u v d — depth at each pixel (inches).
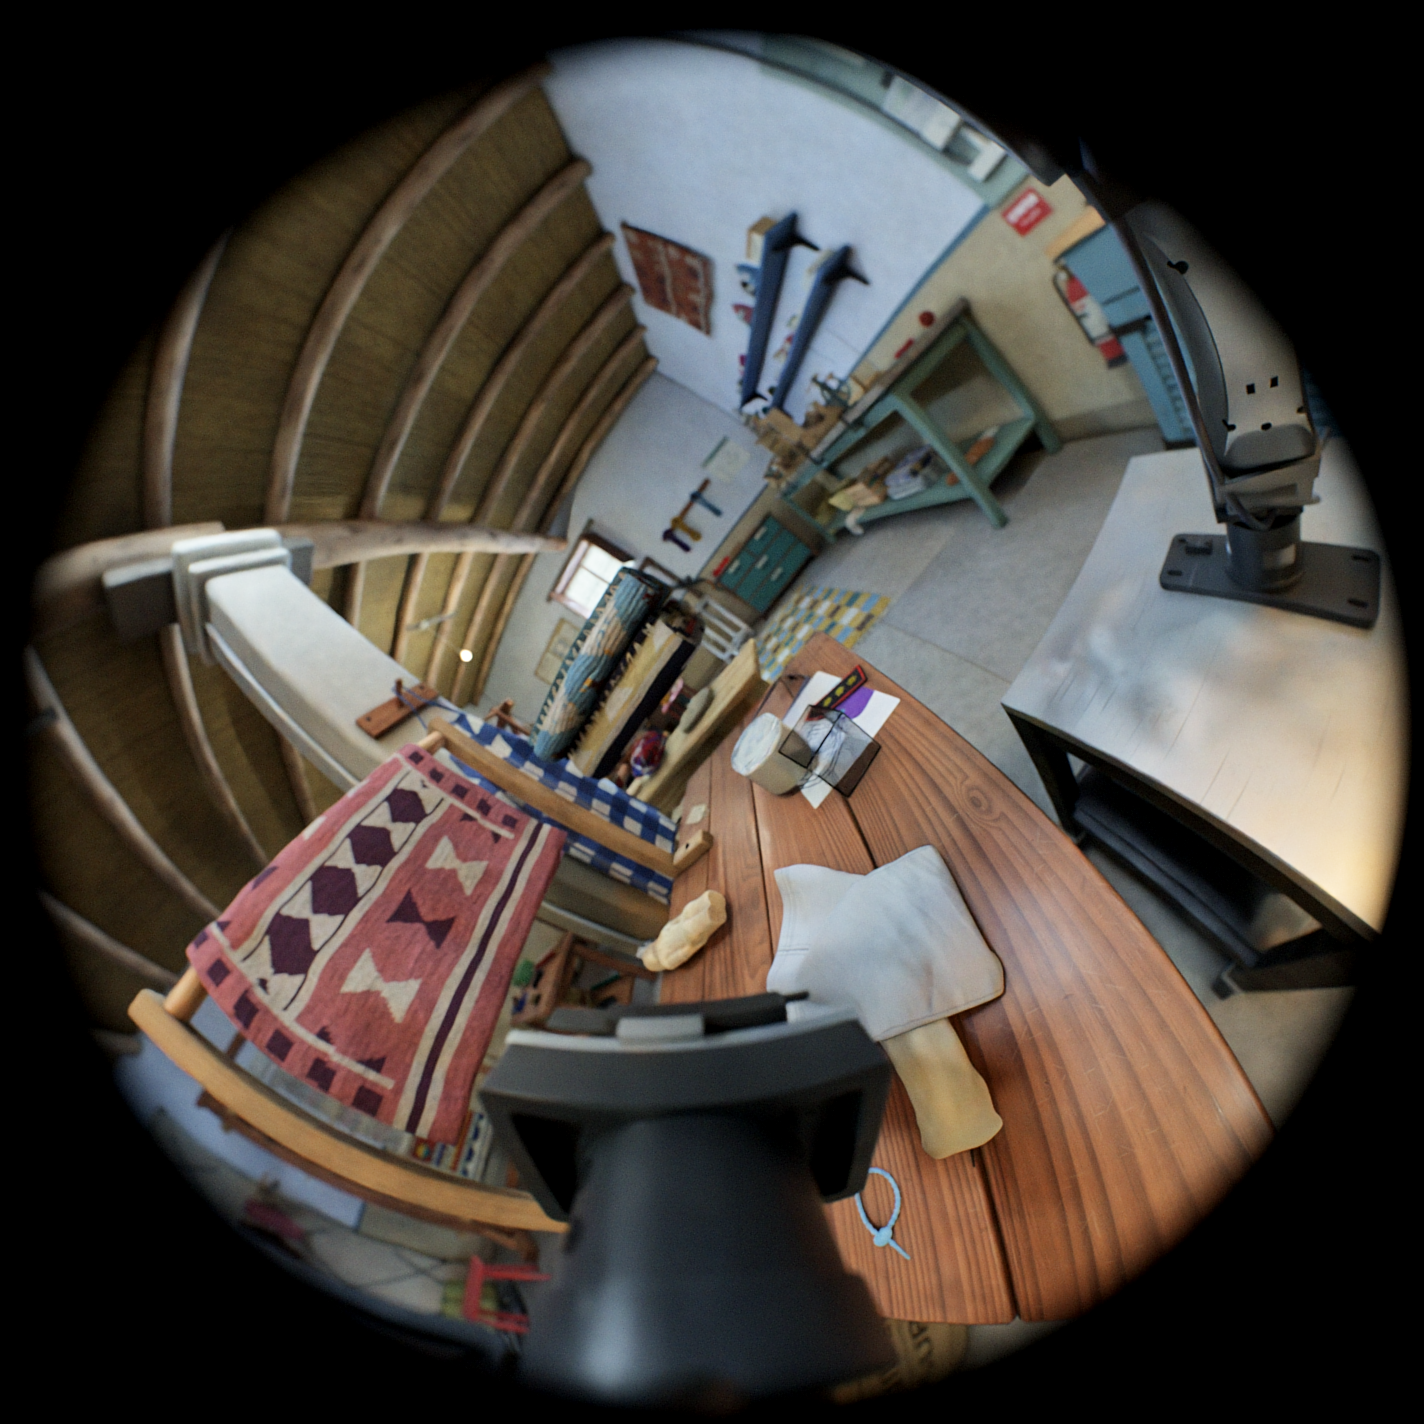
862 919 8.39
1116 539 6.86
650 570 142.24
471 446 59.32
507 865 15.38
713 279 35.87
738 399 92.43
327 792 71.17
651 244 28.56
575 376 69.55
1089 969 3.40
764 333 48.63
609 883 27.56
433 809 14.63
